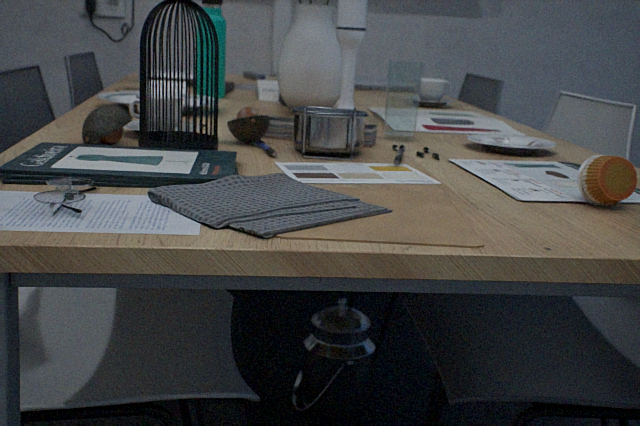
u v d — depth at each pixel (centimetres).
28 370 114.6
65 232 78.3
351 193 102.3
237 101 201.8
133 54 287.4
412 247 80.3
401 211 94.2
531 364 125.7
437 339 134.9
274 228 81.2
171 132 119.5
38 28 281.9
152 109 127.9
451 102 216.6
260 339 243.7
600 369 126.6
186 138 120.1
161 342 125.5
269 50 292.5
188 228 82.2
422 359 236.5
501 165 129.2
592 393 114.1
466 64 302.1
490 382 115.3
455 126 175.5
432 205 98.3
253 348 236.9
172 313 135.7
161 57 117.3
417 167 125.0
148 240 77.2
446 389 116.9
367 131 140.7
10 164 100.9
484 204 101.7
